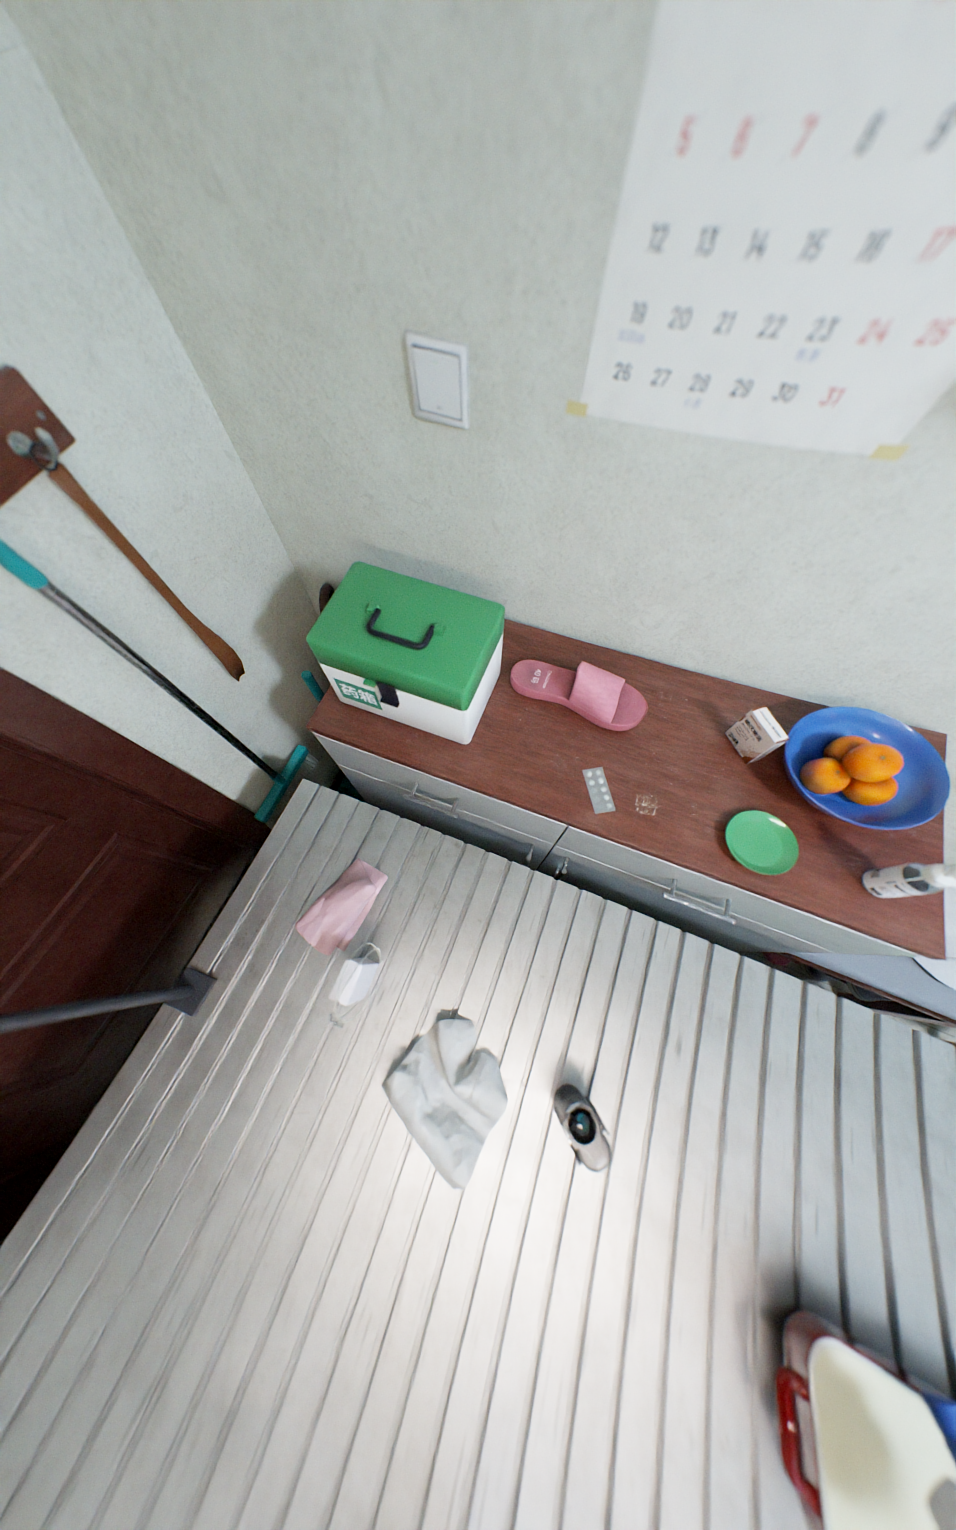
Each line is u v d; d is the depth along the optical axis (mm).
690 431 583
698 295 493
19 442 605
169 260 671
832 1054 755
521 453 678
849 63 394
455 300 567
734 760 823
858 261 452
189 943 1546
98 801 1053
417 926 841
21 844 943
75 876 1072
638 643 914
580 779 817
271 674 1186
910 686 794
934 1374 644
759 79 407
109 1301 682
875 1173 705
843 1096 735
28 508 643
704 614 800
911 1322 657
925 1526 604
